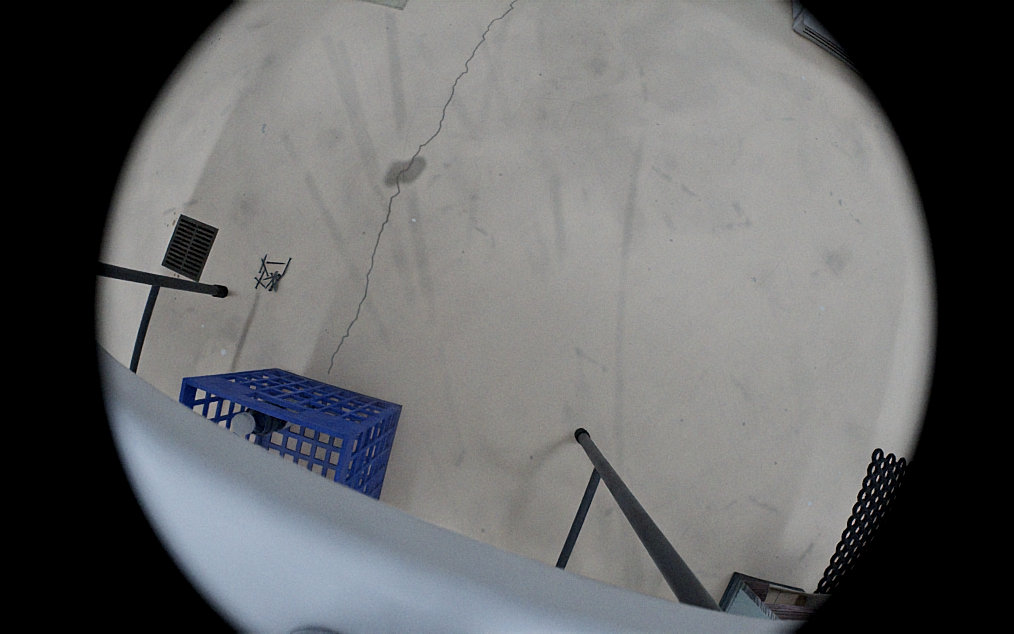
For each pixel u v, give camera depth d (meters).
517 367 0.849
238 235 0.871
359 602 0.109
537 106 0.891
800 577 0.811
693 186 0.878
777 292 0.861
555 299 0.859
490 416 0.842
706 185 0.878
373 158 0.883
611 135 0.886
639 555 0.819
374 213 0.873
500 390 0.846
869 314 0.857
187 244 0.870
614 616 0.122
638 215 0.873
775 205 0.875
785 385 0.845
